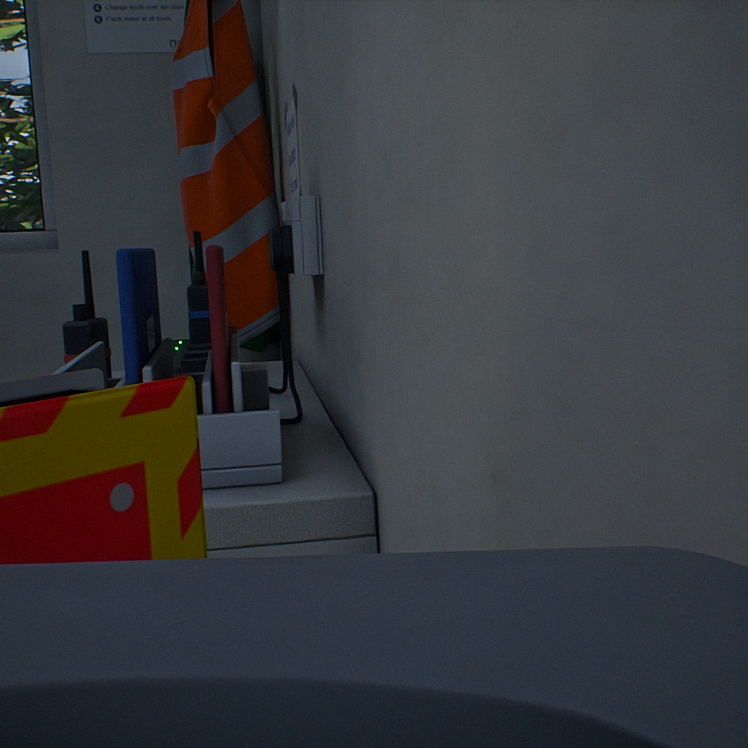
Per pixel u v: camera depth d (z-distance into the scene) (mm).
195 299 1368
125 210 2253
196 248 1401
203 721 53
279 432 778
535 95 309
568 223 286
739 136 188
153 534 306
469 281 412
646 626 56
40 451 274
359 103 710
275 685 52
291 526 738
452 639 56
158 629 59
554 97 292
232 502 733
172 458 311
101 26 2191
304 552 742
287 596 65
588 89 264
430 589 65
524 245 331
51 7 2171
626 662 52
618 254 251
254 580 70
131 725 53
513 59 330
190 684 52
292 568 74
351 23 725
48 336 2262
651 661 52
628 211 243
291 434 986
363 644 56
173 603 64
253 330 1757
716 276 201
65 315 2262
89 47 2193
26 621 62
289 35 1369
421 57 481
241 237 1716
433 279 486
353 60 727
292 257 1084
